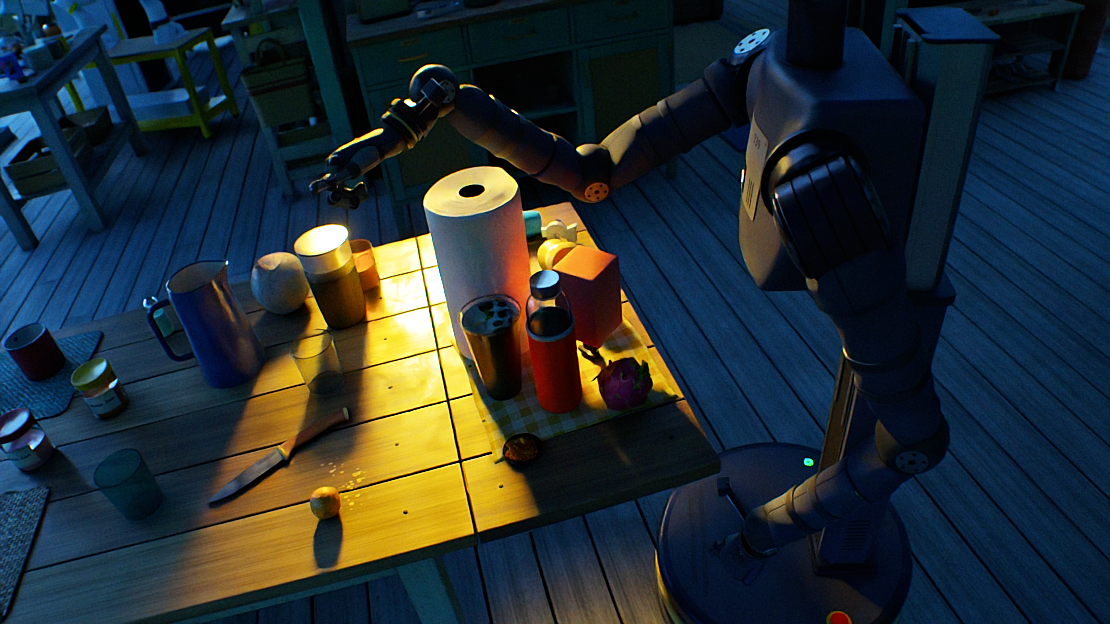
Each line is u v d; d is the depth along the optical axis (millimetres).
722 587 1344
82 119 3973
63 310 2898
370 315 1348
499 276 1105
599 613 1607
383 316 1341
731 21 5017
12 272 3238
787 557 1378
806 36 795
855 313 718
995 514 1673
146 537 971
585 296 1068
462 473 1029
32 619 873
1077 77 3743
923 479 1788
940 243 901
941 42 745
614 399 1032
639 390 1014
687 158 3351
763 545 1049
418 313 1337
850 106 730
